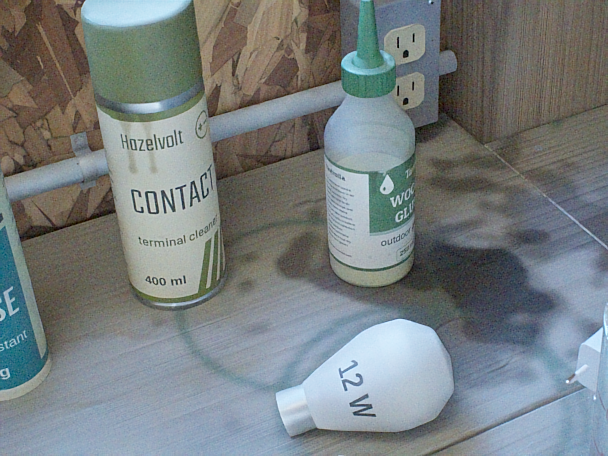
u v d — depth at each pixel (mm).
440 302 681
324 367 584
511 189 777
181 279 673
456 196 774
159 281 674
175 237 654
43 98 711
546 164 801
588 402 605
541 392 613
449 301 681
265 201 780
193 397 624
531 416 599
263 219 762
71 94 719
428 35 769
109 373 643
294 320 674
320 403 575
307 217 762
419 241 733
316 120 825
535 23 792
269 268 717
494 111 820
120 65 584
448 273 704
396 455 581
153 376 639
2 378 619
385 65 621
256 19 753
